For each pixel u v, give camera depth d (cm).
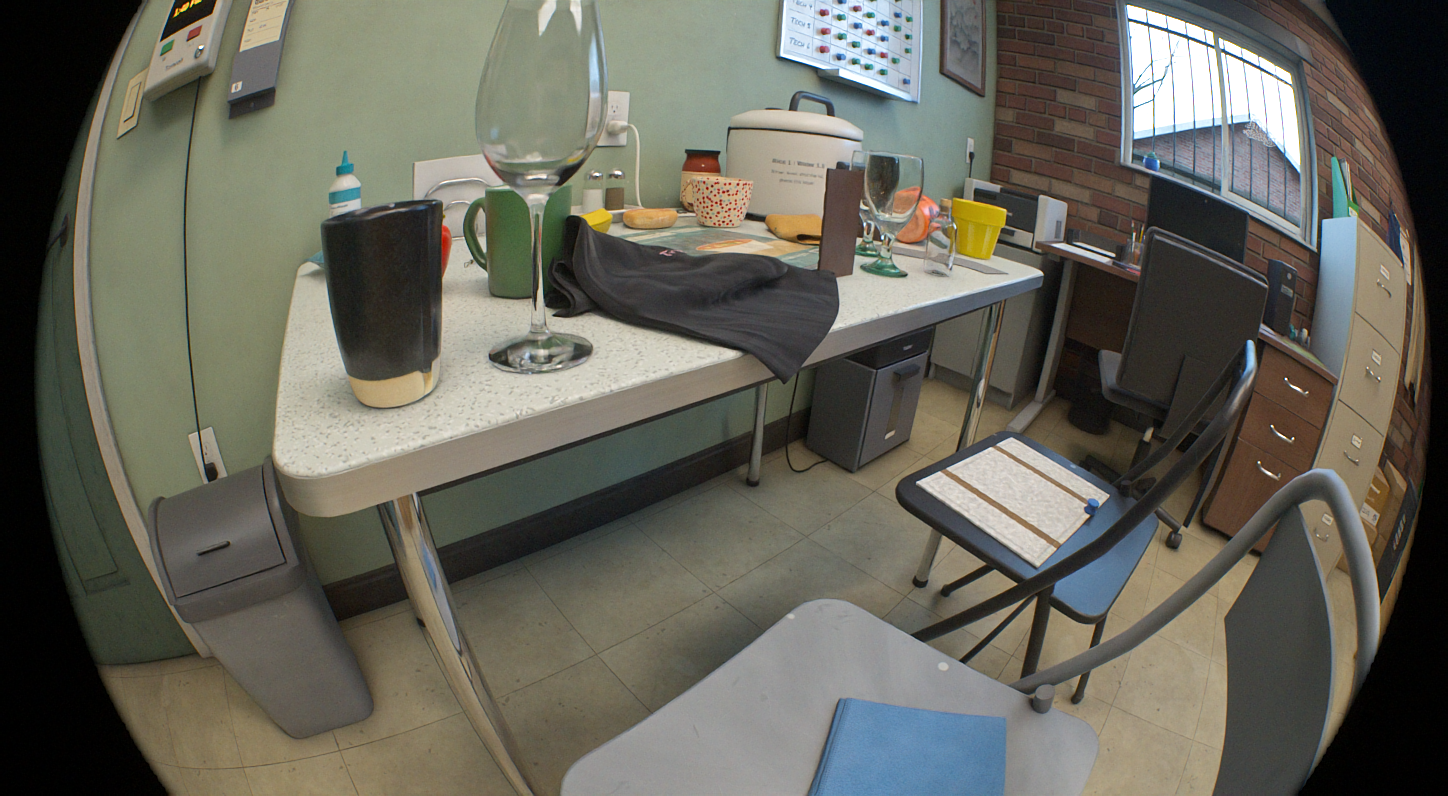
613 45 90.8
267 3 35.3
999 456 82.0
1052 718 35.8
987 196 192.9
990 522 65.6
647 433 133.3
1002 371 205.8
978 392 96.6
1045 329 218.0
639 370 32.5
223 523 43.5
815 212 95.4
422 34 64.3
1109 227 190.2
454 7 65.8
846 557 126.2
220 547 41.7
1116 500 69.8
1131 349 105.9
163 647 40.0
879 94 149.4
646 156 106.6
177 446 49.6
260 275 58.9
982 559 60.9
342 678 58.9
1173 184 145.2
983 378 95.4
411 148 72.6
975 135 206.6
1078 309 197.5
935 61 168.2
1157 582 106.8
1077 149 190.4
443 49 68.5
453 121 76.1
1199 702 63.1
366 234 20.6
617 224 87.2
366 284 21.6
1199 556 112.8
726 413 151.2
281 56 45.6
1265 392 100.4
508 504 110.9
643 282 43.5
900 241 94.4
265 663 45.8
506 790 60.7
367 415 24.4
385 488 21.8
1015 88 203.6
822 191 93.7
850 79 129.6
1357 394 61.8
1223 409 32.2
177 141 34.7
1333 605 57.3
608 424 30.7
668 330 39.5
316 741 52.9
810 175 92.0
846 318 45.5
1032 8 178.0
